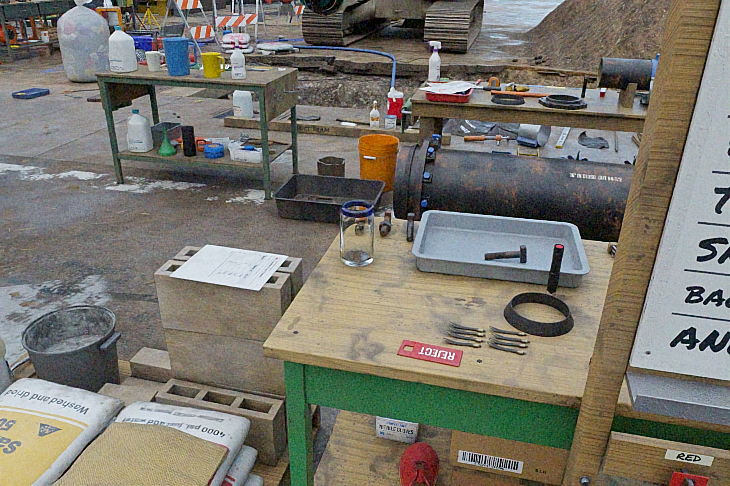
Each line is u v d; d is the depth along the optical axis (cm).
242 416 177.0
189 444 148.6
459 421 118.8
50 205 402.6
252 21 1247.9
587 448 99.6
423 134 370.2
